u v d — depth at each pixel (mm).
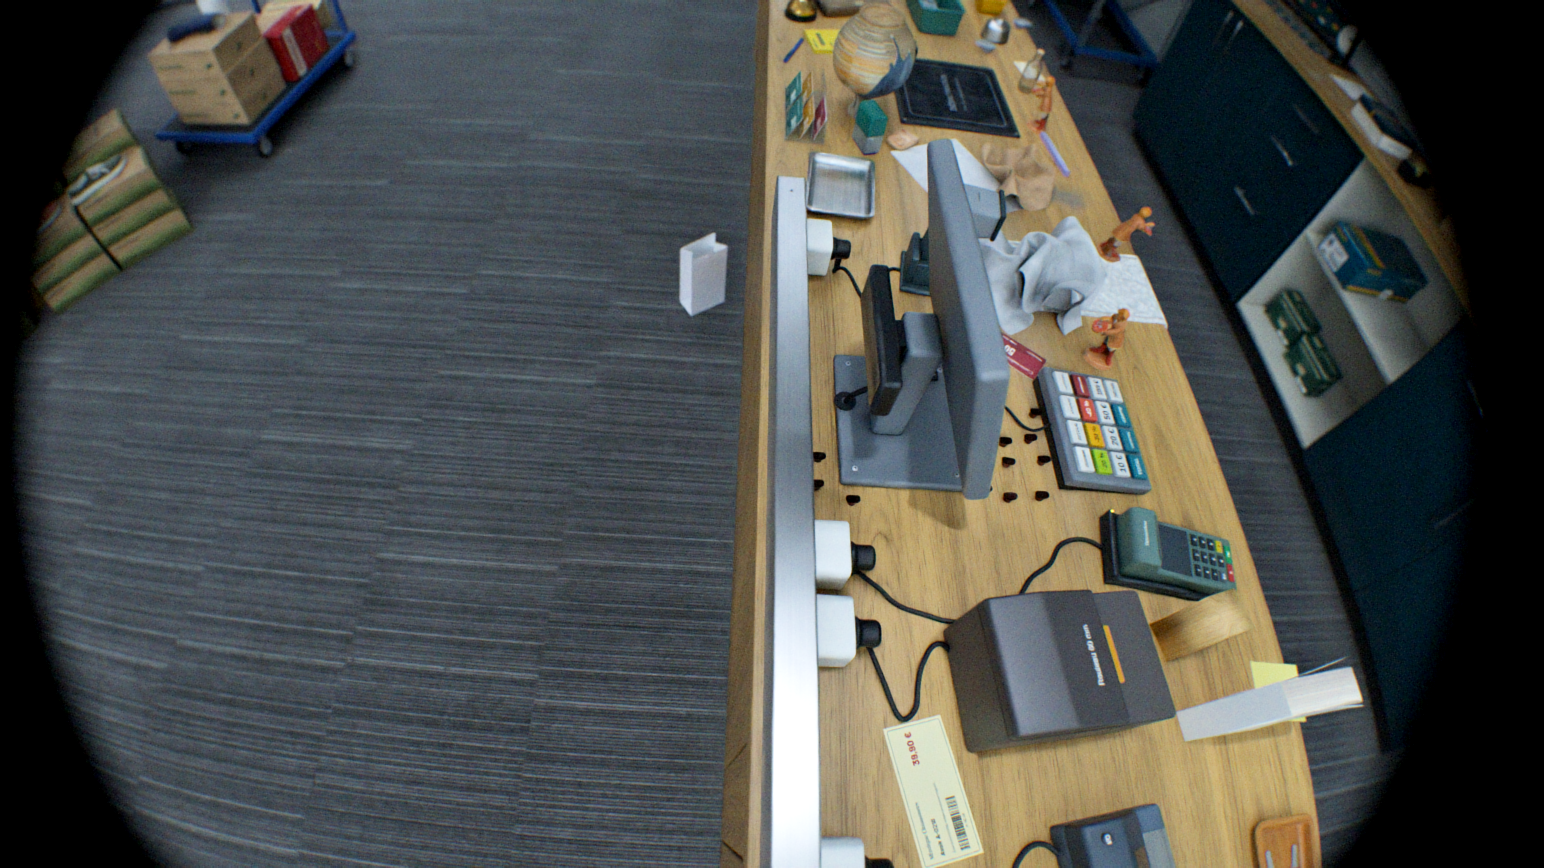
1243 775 691
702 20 3350
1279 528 1940
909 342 743
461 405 1953
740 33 3298
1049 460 895
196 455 1786
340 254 2254
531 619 1631
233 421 1858
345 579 1640
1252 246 2235
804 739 605
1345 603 1802
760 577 786
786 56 1424
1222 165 2390
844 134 1292
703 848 1389
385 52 3020
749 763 685
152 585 1569
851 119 1324
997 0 1639
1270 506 1983
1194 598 800
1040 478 892
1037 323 1051
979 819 658
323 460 1817
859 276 1075
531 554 1722
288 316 2087
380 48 3041
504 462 1862
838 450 879
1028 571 816
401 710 1485
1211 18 2395
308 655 1528
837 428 897
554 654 1590
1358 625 1739
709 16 3382
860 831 646
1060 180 1275
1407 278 1767
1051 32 3676
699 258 2009
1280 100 2057
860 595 783
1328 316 2231
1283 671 761
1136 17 3511
